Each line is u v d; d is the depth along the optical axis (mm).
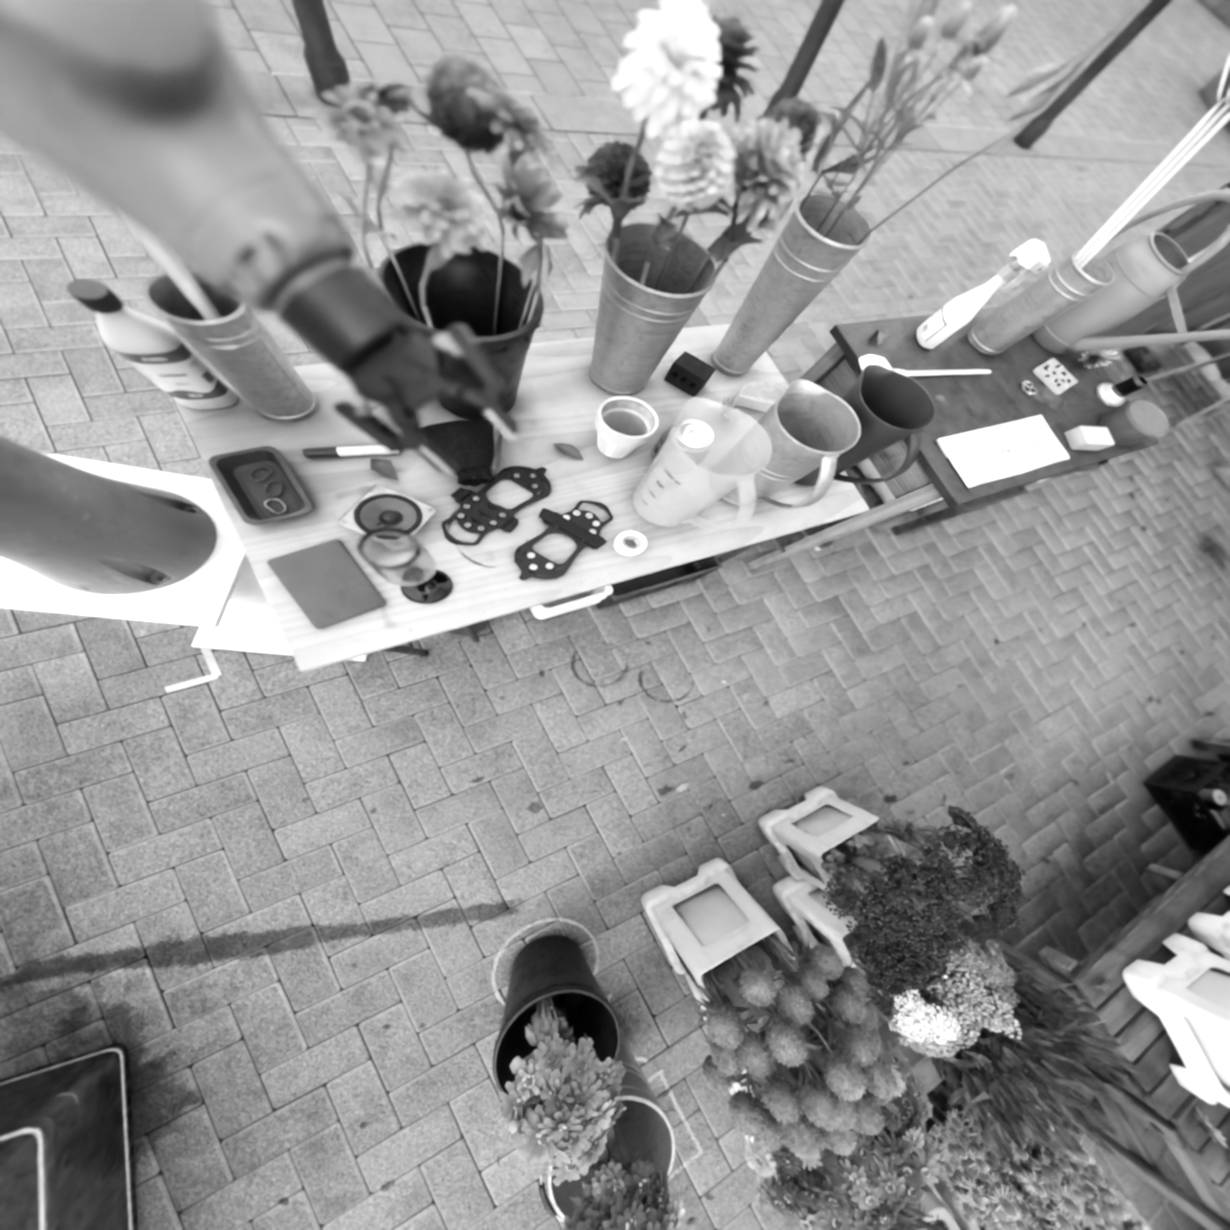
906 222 2475
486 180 1821
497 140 415
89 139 201
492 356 557
